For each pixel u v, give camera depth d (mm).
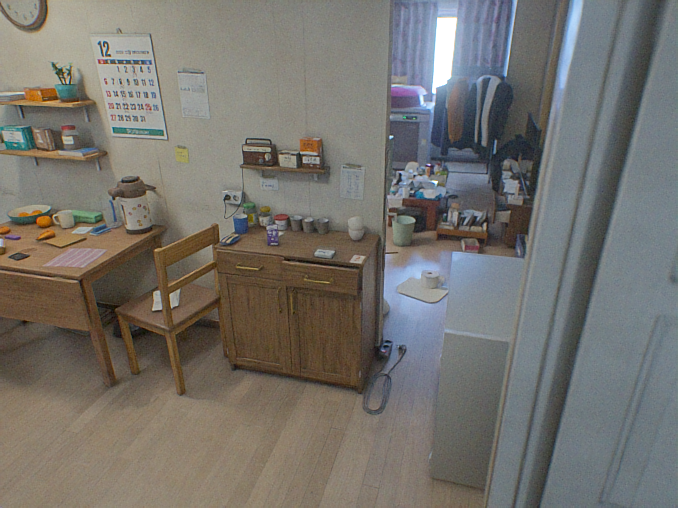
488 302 1953
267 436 2291
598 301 1070
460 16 6502
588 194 1010
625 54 893
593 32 902
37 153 2760
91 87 2662
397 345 2916
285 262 2260
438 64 6989
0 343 3017
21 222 2877
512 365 1263
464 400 1856
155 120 2631
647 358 1073
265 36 2287
